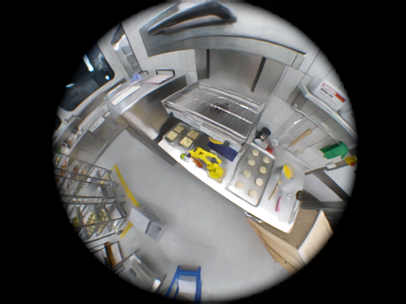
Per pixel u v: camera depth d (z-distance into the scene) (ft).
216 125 1.348
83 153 3.943
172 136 2.535
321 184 1.923
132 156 5.644
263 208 1.633
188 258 2.722
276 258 2.042
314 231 0.851
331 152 0.905
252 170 2.102
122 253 2.350
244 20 0.204
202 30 0.349
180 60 1.920
